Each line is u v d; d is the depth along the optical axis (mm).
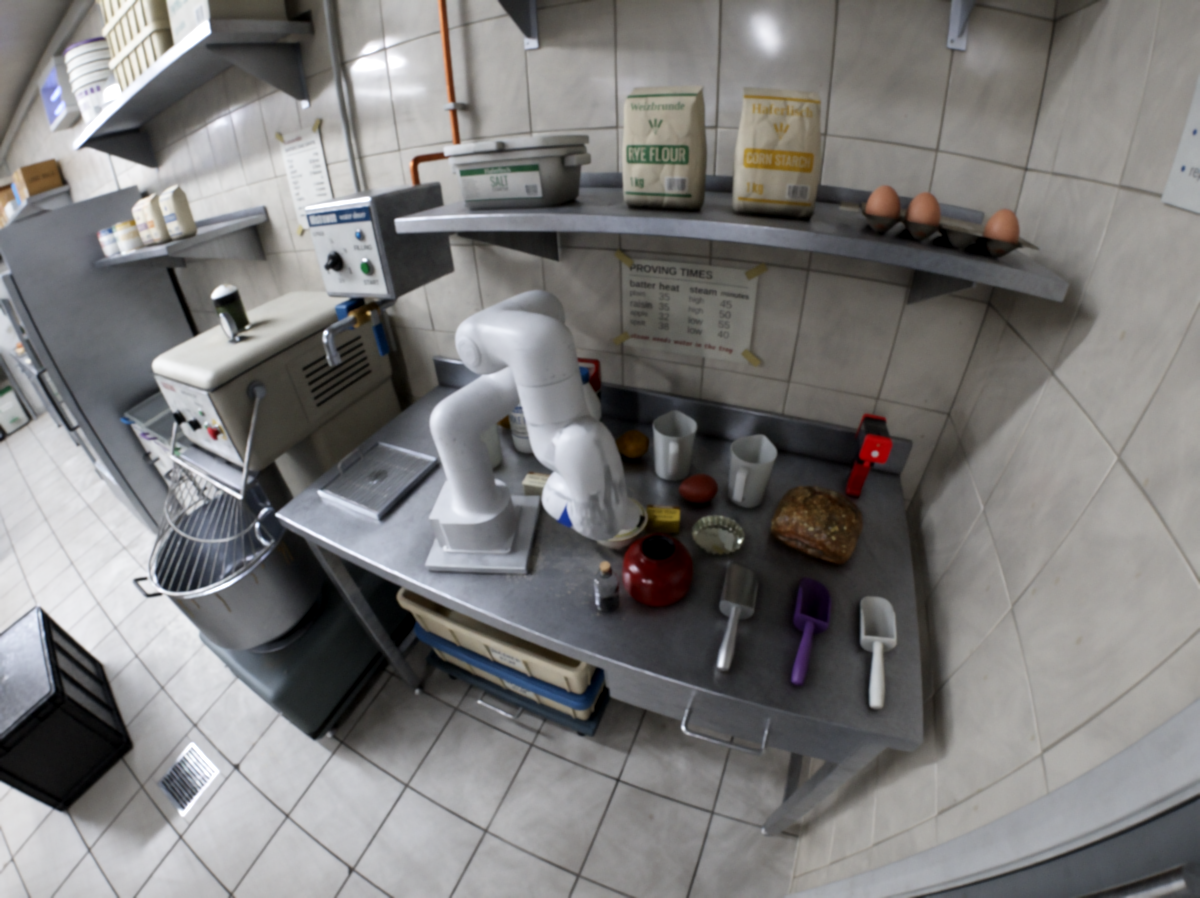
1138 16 268
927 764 586
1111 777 239
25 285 1084
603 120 820
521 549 824
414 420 1221
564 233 992
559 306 628
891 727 550
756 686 622
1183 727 191
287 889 891
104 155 1458
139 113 1075
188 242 1055
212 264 1554
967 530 699
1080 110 417
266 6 745
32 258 1084
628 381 1158
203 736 1215
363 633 1378
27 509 2110
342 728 1326
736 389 1061
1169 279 289
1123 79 319
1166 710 220
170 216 1010
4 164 2130
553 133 866
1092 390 411
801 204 539
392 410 1409
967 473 747
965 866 375
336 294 870
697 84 725
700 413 1107
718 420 1100
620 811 1167
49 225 1112
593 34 724
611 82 771
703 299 961
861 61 607
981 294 740
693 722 708
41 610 1101
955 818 453
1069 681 349
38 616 1067
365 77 906
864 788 793
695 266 926
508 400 760
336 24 838
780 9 603
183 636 1535
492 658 1212
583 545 856
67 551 1843
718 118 750
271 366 968
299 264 1355
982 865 349
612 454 558
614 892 983
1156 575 272
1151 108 284
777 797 1175
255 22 719
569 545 856
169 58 705
